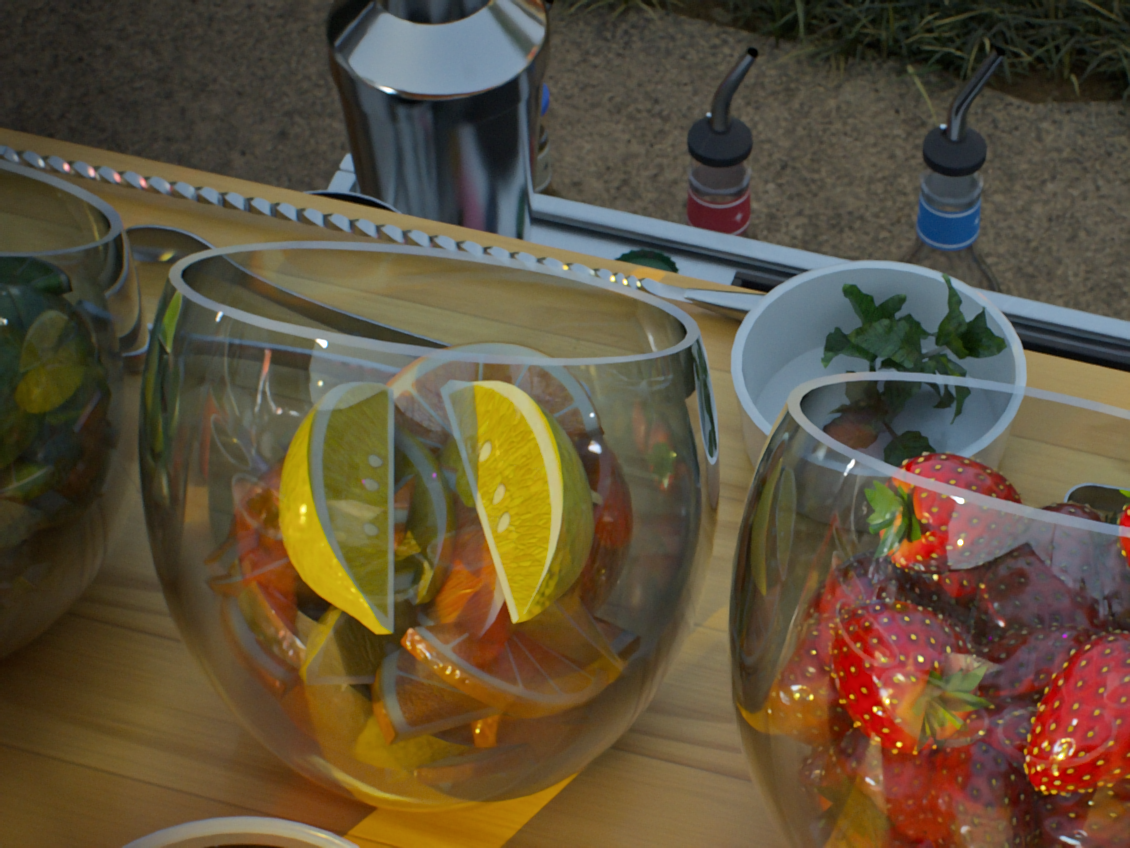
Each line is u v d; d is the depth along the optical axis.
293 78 2.752
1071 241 2.657
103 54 2.765
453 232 1.027
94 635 0.917
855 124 2.739
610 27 2.808
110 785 0.883
